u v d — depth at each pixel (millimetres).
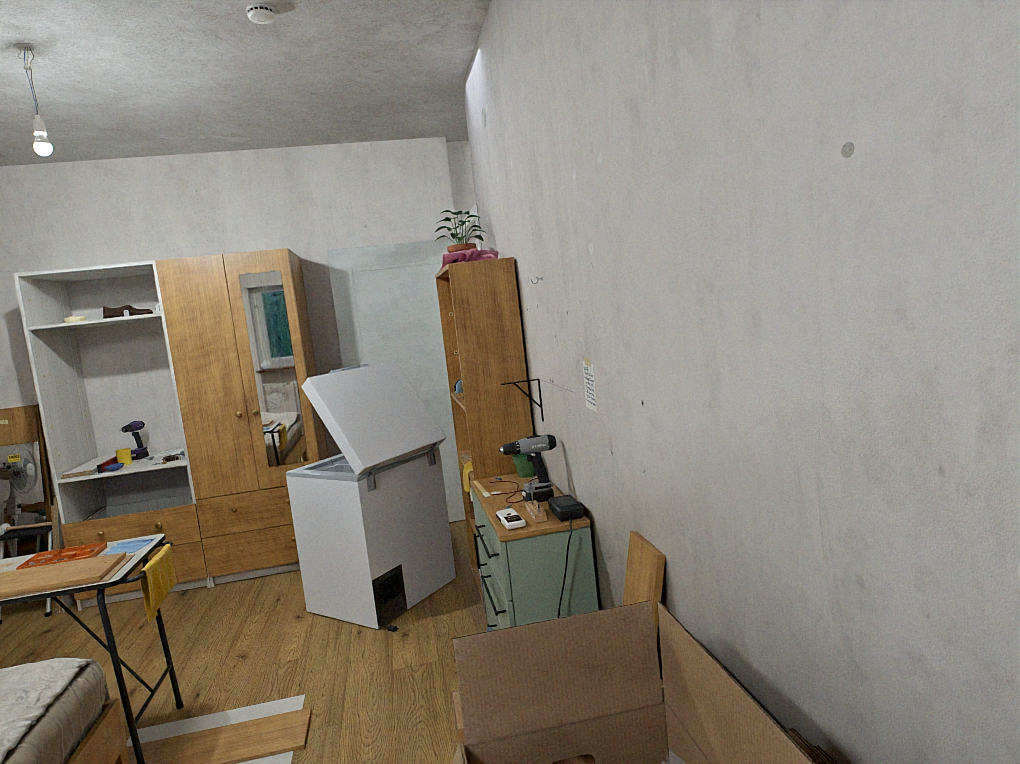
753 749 876
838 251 857
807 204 905
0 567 2504
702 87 1137
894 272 769
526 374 2868
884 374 806
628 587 1747
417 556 3472
